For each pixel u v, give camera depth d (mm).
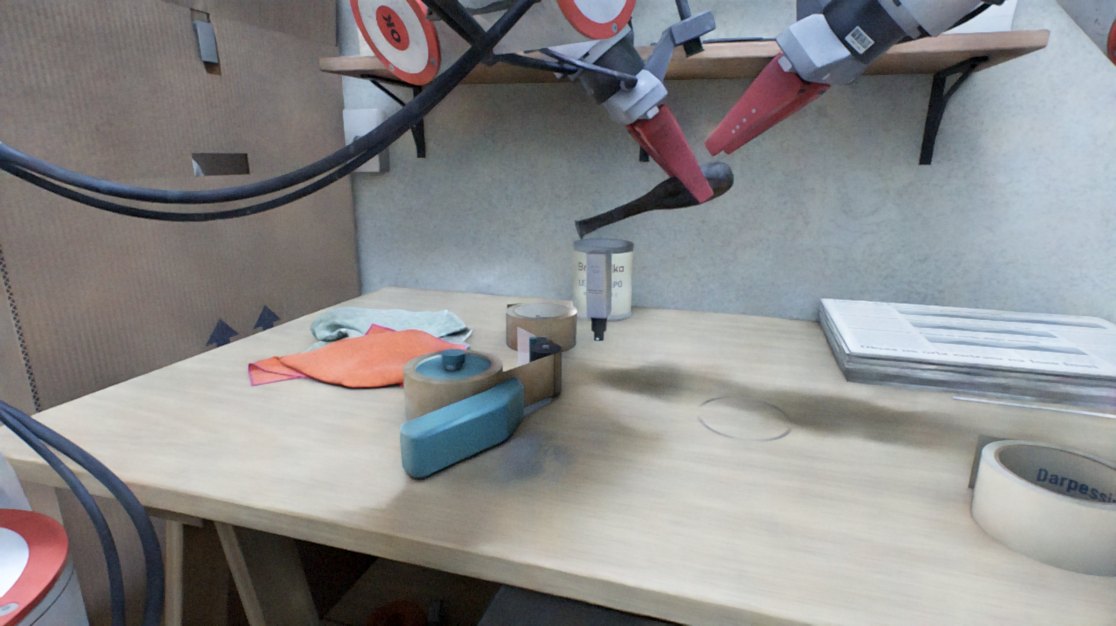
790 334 899
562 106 1039
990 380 669
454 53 406
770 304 1025
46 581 204
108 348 740
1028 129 861
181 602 606
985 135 877
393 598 1014
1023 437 578
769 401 654
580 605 878
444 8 255
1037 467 461
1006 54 704
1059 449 454
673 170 501
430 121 1115
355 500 461
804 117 937
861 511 455
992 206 897
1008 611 358
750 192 988
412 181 1157
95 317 722
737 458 531
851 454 541
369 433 570
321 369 699
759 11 918
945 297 946
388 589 1035
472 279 1174
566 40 347
